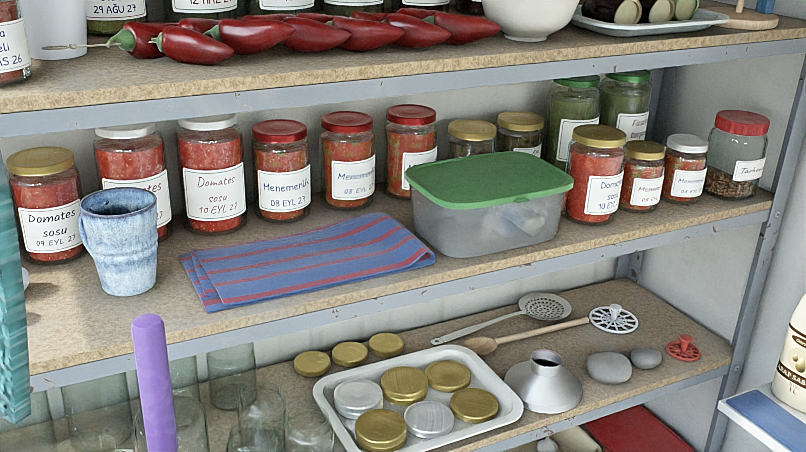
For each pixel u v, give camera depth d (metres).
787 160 1.325
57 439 1.226
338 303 1.017
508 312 1.618
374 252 1.107
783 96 1.364
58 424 1.258
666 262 1.689
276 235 1.165
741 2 1.219
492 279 1.127
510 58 0.986
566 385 1.349
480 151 1.313
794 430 1.287
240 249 1.101
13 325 0.164
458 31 0.991
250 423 1.276
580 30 1.133
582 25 1.128
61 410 1.292
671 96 1.569
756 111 1.419
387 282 1.048
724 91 1.476
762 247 1.393
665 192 1.337
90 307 0.966
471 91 1.410
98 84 0.790
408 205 1.283
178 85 0.810
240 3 1.159
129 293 0.989
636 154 1.249
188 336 0.935
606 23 1.071
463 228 1.210
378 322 1.527
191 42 0.854
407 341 1.508
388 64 0.911
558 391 1.336
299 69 0.873
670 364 1.468
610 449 1.659
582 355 1.485
